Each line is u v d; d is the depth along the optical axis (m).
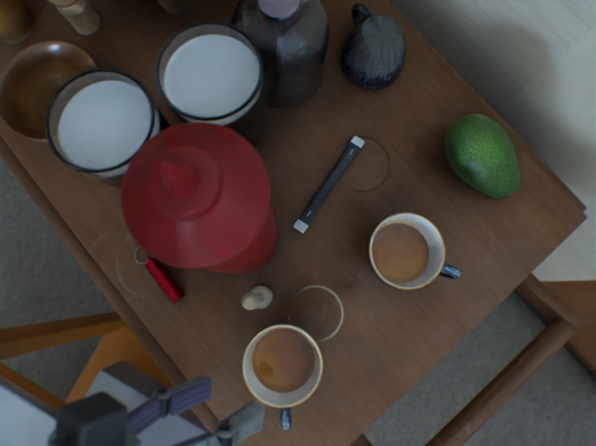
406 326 0.393
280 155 0.419
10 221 1.108
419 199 0.413
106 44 0.437
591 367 0.970
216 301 0.395
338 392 0.382
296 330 0.361
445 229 0.408
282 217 0.409
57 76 0.409
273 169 0.417
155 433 0.726
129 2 0.446
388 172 0.417
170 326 0.391
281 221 0.408
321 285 0.398
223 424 0.252
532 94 0.461
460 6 0.459
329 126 0.425
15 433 0.394
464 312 0.395
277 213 0.409
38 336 0.556
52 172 0.414
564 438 1.031
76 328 0.657
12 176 1.129
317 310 0.394
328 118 0.426
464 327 0.393
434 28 0.518
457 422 0.392
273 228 0.312
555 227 0.410
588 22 0.354
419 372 0.386
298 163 0.418
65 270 1.088
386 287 0.399
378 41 0.383
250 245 0.226
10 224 1.107
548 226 0.410
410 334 0.392
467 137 0.367
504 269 0.402
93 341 1.059
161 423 0.729
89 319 0.728
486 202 0.413
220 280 0.398
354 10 0.424
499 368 1.058
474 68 0.508
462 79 0.456
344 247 0.404
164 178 0.180
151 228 0.209
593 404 1.045
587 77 0.390
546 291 0.419
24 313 1.069
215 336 0.390
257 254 0.295
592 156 0.450
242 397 0.381
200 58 0.309
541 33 0.399
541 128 0.485
